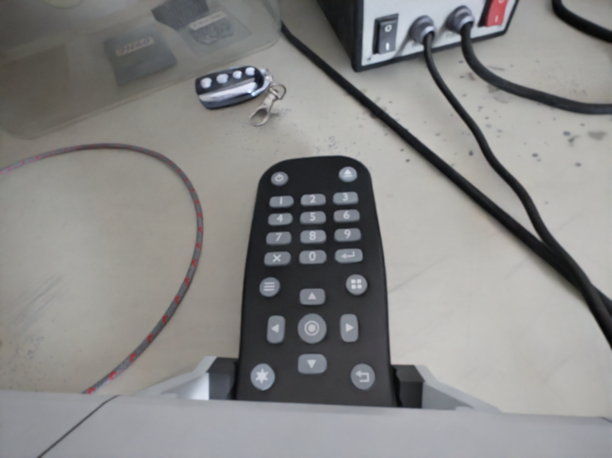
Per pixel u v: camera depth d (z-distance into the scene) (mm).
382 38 226
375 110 227
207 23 306
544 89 225
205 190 215
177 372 155
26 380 162
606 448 71
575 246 163
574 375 135
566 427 78
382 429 75
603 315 132
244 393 121
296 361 124
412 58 251
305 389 119
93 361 163
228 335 161
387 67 260
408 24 227
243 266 181
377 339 125
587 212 172
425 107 230
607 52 237
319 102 248
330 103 246
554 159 193
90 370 161
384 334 125
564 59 239
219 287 176
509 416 83
